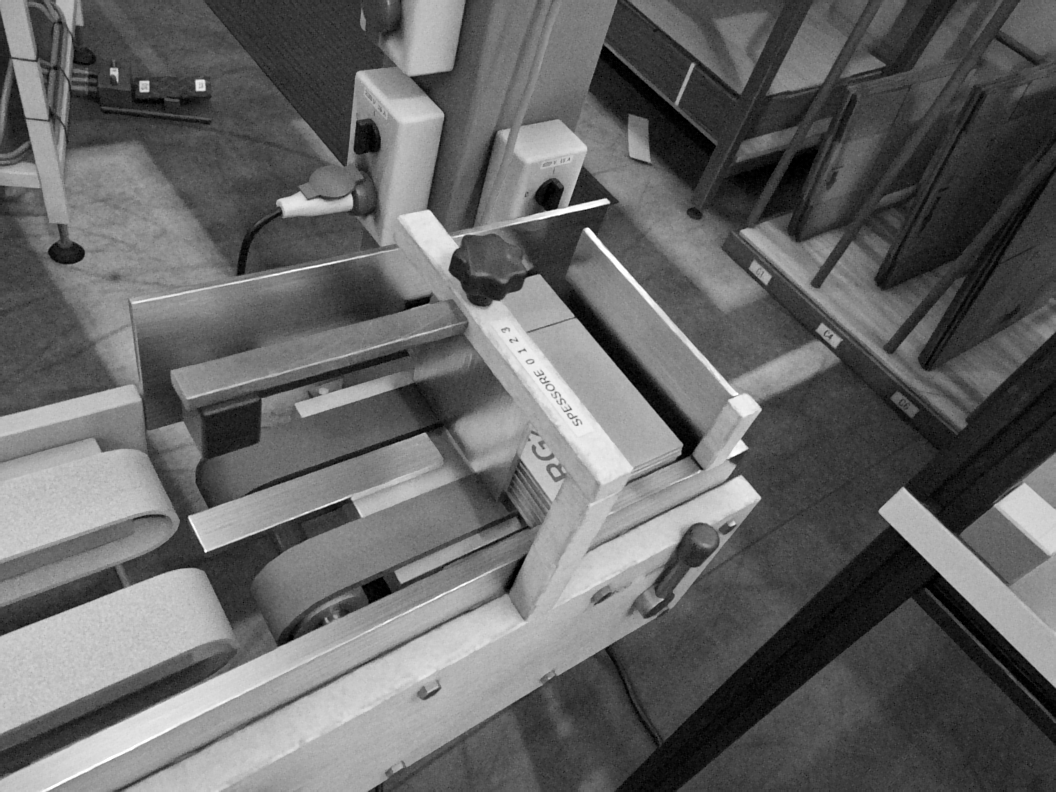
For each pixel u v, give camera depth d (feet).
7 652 1.519
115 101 6.163
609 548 2.006
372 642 1.624
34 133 4.640
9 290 5.032
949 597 1.910
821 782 4.418
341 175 3.440
